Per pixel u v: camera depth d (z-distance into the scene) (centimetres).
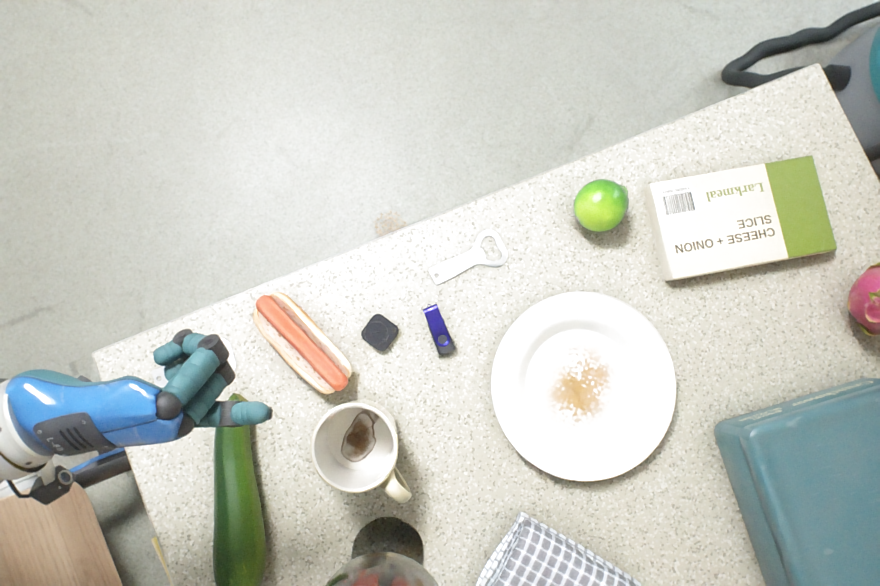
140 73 147.3
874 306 61.9
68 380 39.9
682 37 152.4
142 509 135.3
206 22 149.4
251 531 60.8
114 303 140.6
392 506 65.5
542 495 66.1
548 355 67.4
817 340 69.0
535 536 59.5
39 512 68.4
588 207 65.3
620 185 66.1
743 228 68.0
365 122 147.4
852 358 68.8
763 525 62.1
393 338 66.9
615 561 65.5
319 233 143.9
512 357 66.0
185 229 143.1
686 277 67.9
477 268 68.9
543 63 150.5
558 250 69.4
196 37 148.8
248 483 62.2
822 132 72.0
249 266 142.5
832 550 58.9
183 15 149.4
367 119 147.5
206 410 41.0
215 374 41.8
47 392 38.7
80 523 73.1
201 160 145.2
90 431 38.2
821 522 59.2
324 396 66.7
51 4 148.8
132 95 146.6
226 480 61.5
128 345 66.8
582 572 58.7
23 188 143.2
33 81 146.3
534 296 68.7
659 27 152.5
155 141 145.4
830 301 69.6
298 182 145.2
